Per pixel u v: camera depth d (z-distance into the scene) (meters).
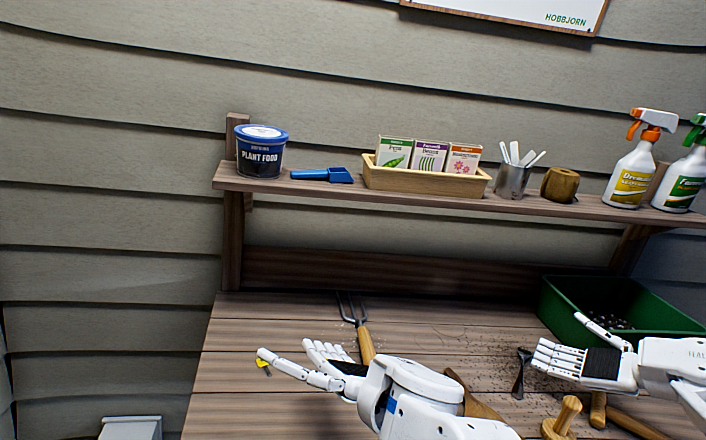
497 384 0.868
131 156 0.916
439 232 1.106
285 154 0.962
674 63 1.002
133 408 1.208
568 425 0.745
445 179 0.862
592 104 1.010
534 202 0.928
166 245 1.010
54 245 0.971
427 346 0.941
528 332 1.046
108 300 1.049
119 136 0.898
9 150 0.879
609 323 1.111
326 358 0.659
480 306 1.117
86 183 0.923
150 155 0.921
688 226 0.969
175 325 1.111
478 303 1.129
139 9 0.805
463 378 0.869
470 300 1.212
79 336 1.082
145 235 0.994
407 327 0.990
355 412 0.754
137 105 0.873
